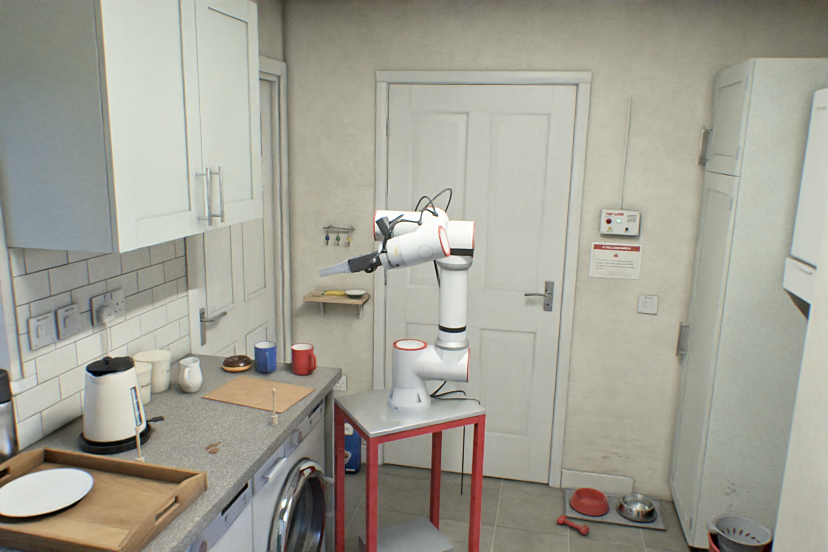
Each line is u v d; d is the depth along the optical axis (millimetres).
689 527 2712
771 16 2710
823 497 1843
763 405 2550
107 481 1541
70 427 1838
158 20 1655
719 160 2642
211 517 1466
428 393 2194
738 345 2523
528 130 3011
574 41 2887
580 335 3149
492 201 3116
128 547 1261
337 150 3213
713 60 2788
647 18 2808
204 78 1873
